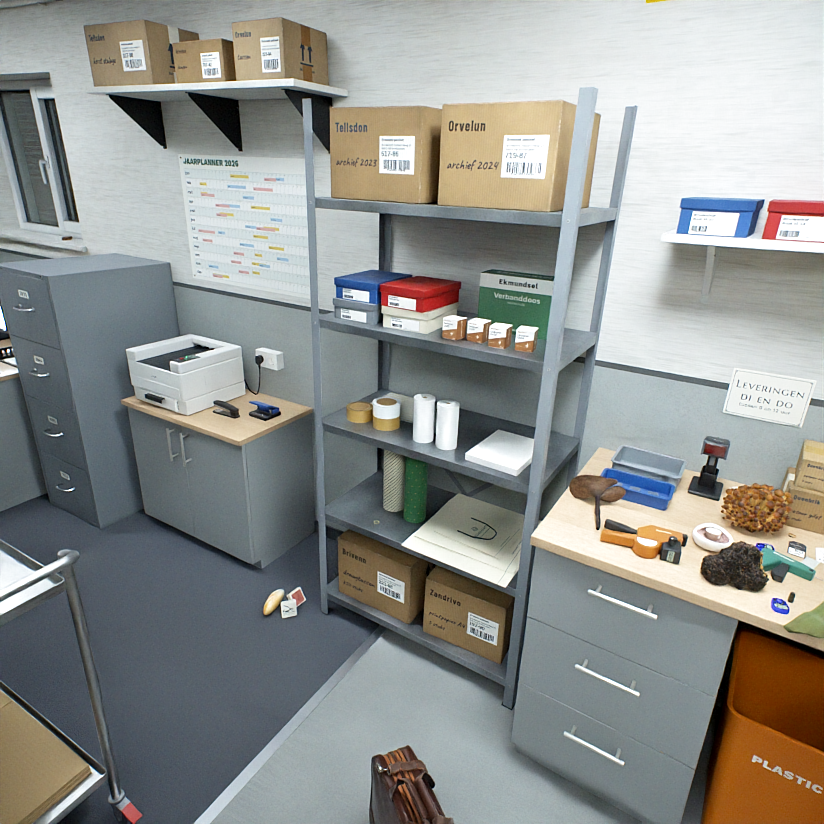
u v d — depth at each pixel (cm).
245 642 239.5
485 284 192.9
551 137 147.9
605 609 156.2
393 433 213.1
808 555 155.6
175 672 224.9
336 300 203.6
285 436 274.8
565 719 175.4
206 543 300.6
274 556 288.9
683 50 164.4
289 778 187.9
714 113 164.9
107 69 247.1
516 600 196.7
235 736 200.8
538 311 186.1
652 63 169.0
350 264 246.9
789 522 167.7
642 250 185.1
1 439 314.5
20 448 323.6
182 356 286.4
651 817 169.7
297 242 258.3
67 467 306.8
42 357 284.1
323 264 254.6
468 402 236.9
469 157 160.6
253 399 293.6
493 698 218.0
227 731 202.5
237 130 255.4
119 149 301.4
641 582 145.9
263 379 298.4
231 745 197.8
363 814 178.4
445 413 196.7
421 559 231.2
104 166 311.8
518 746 197.8
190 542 301.1
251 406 285.0
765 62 156.2
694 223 157.9
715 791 167.0
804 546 159.2
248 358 299.5
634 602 151.0
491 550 212.8
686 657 148.1
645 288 188.1
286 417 273.8
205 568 282.1
